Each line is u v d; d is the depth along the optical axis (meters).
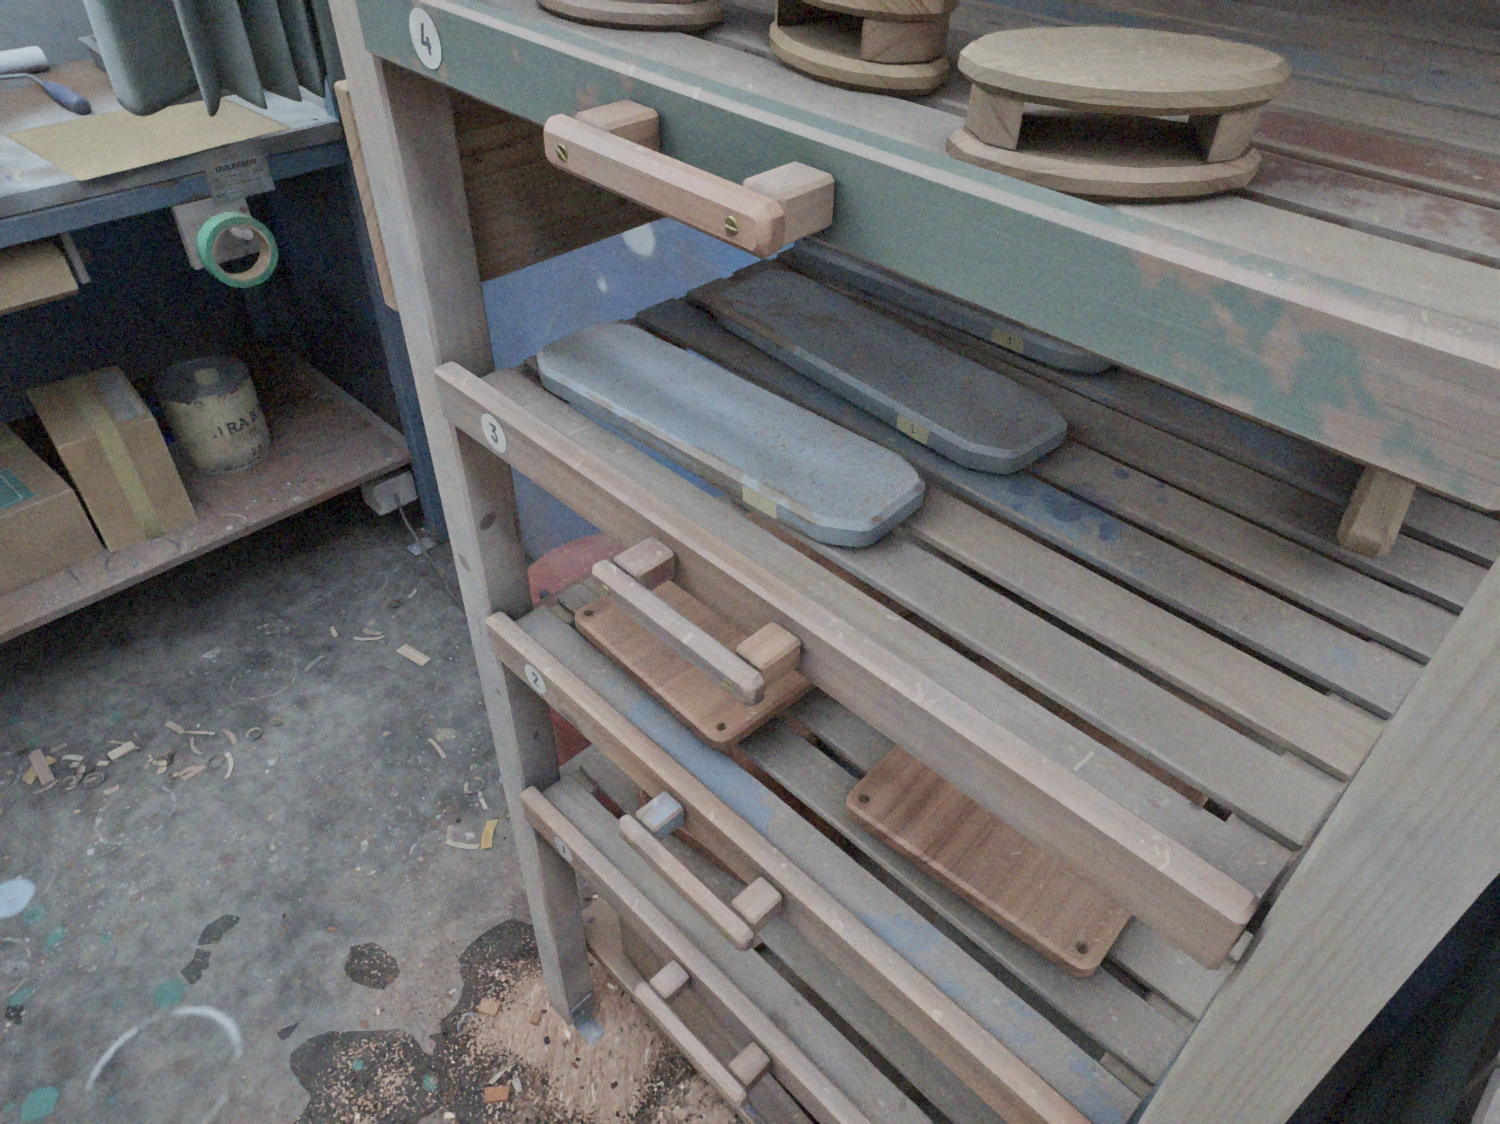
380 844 1.580
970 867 0.684
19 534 1.646
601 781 1.062
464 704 1.795
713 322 0.816
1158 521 0.630
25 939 1.458
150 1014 1.381
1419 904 0.353
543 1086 1.315
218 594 1.998
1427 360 0.269
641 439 0.677
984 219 0.343
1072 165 0.382
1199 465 0.676
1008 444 0.656
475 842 1.584
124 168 1.405
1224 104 0.363
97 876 1.535
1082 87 0.363
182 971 1.426
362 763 1.695
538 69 0.478
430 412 0.770
